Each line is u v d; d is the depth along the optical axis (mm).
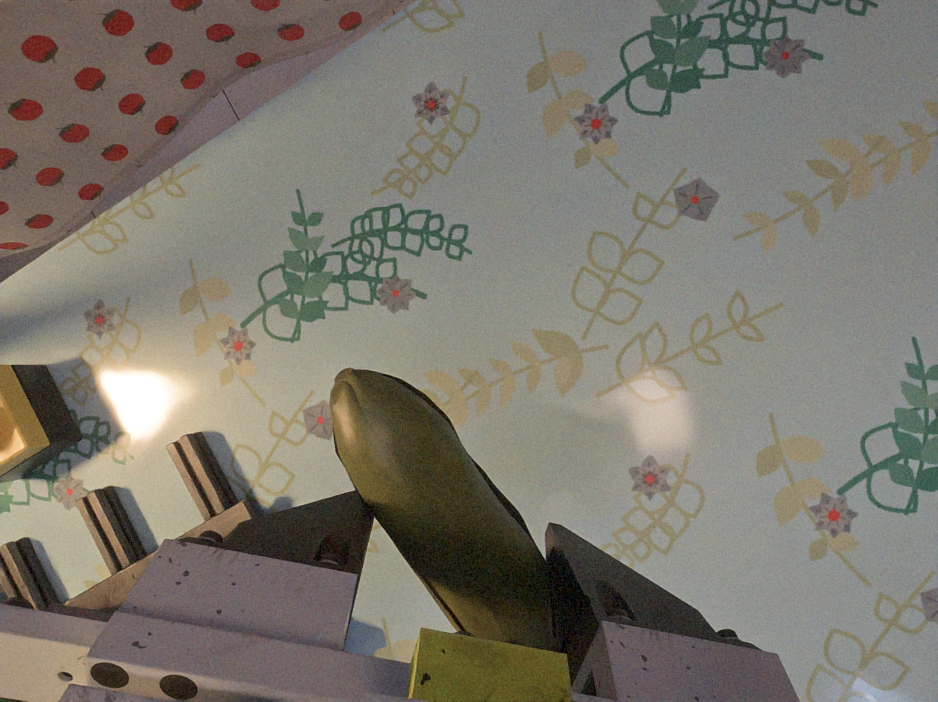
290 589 134
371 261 464
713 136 427
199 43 427
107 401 498
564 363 443
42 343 507
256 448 478
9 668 127
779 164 421
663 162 432
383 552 463
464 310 454
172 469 489
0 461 451
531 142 446
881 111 411
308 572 138
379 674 120
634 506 436
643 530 435
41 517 507
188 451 465
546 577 194
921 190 408
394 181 462
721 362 427
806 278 418
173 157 1414
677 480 431
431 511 176
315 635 125
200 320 485
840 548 415
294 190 474
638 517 435
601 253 439
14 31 341
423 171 458
